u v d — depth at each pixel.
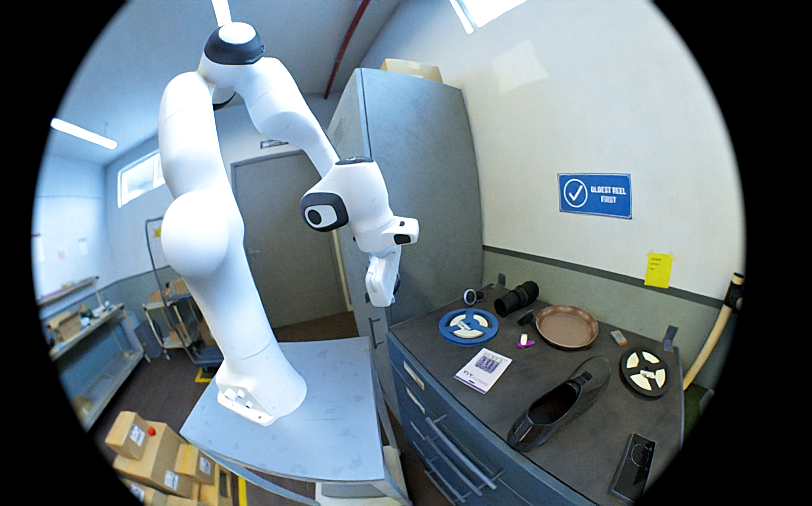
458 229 0.728
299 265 2.241
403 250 0.642
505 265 0.718
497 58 0.449
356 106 0.533
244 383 0.214
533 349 0.361
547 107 0.386
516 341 0.411
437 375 0.373
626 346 0.187
